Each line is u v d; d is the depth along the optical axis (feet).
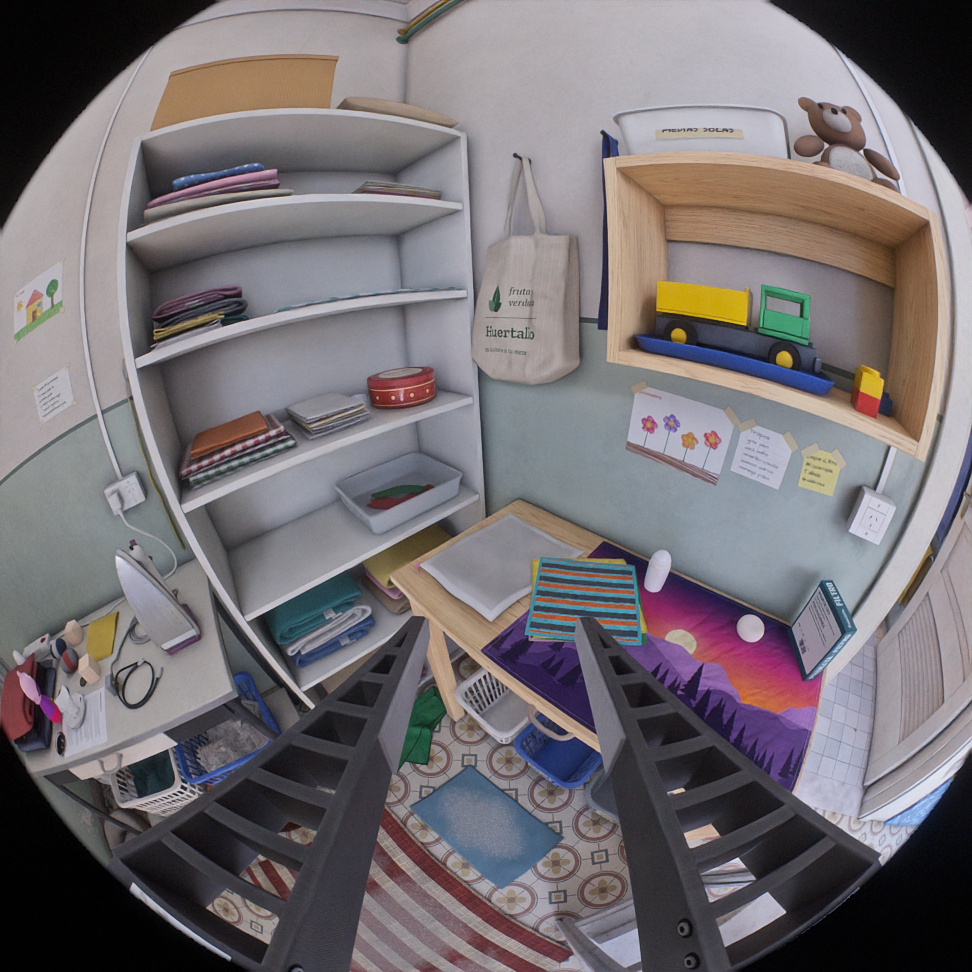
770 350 1.023
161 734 1.065
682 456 2.017
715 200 1.085
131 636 1.489
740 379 1.059
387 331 3.311
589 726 1.376
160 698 1.170
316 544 2.848
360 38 1.204
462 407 3.228
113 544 1.765
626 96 1.083
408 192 2.095
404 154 2.116
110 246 0.987
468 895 1.532
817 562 1.459
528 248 2.015
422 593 2.271
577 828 2.244
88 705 0.750
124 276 0.833
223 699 1.376
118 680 1.109
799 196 0.654
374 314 3.134
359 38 1.197
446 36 1.318
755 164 0.598
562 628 1.927
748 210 1.057
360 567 4.023
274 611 2.663
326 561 2.649
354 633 3.155
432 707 3.754
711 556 2.069
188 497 1.633
